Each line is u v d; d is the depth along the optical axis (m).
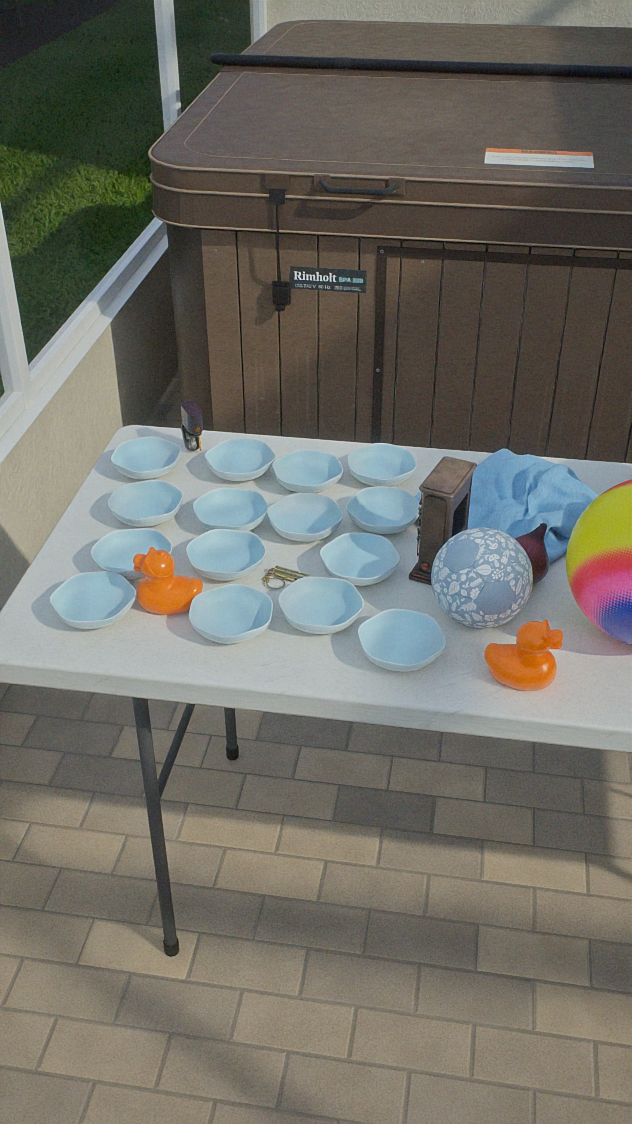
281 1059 1.827
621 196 2.579
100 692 1.509
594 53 3.656
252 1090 1.784
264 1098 1.774
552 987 1.933
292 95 3.197
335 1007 1.903
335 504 1.766
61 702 2.524
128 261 3.387
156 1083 1.794
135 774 2.343
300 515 1.778
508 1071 1.809
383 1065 1.818
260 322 2.937
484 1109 1.759
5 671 1.514
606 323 2.809
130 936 2.019
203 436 2.010
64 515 1.798
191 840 2.199
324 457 1.898
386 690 1.455
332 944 2.004
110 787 2.313
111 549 1.695
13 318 2.582
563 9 4.701
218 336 2.981
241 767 2.359
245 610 1.577
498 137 2.863
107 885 2.111
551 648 1.424
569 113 3.030
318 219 2.723
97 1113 1.755
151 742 1.684
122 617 1.582
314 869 2.140
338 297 2.862
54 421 2.823
